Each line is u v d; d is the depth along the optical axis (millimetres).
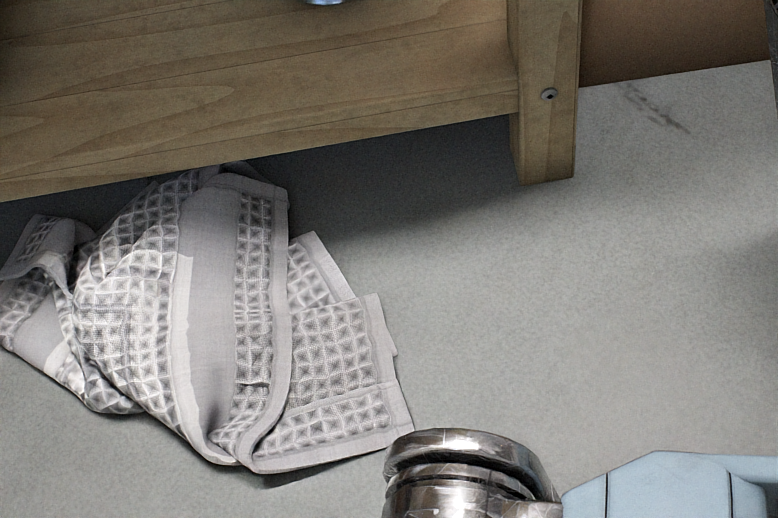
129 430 714
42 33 760
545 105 725
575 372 710
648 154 793
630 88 825
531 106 724
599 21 779
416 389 713
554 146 758
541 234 766
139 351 697
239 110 710
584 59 806
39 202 814
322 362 712
